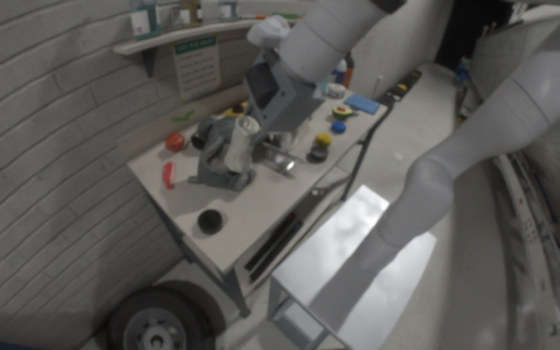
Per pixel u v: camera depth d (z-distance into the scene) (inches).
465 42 247.28
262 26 7.93
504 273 53.13
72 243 25.91
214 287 50.76
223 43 31.08
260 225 23.13
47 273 22.80
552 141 32.28
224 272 19.85
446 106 153.35
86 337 34.85
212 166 21.73
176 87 29.49
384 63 109.77
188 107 32.63
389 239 16.14
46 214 20.47
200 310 41.47
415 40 156.05
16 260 17.33
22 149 14.74
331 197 57.58
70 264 26.63
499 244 61.79
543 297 29.22
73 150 20.99
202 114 35.81
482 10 191.46
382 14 6.20
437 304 48.53
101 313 37.11
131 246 37.85
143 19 16.42
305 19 7.71
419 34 159.76
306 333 36.79
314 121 38.21
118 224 32.95
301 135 34.81
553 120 5.18
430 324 44.87
